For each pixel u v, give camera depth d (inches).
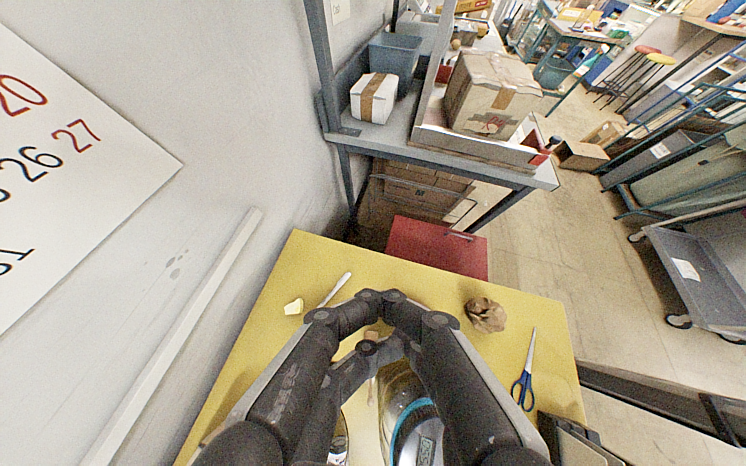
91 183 5.58
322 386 2.98
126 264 7.05
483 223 27.58
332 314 3.13
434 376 2.07
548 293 42.77
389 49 19.84
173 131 7.54
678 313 40.05
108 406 7.34
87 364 6.46
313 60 15.79
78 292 5.89
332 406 2.73
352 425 11.74
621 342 37.21
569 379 12.90
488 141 16.31
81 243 5.67
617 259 47.22
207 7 7.37
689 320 35.67
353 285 16.60
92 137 5.36
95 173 5.62
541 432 11.29
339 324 3.08
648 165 49.08
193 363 11.35
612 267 46.05
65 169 5.01
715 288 37.55
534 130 16.66
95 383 6.79
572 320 39.64
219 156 9.98
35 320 5.11
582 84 105.06
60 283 5.46
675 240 43.96
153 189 7.30
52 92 4.48
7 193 4.22
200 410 12.75
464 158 18.46
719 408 11.51
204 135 8.87
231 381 12.79
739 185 35.38
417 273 17.19
